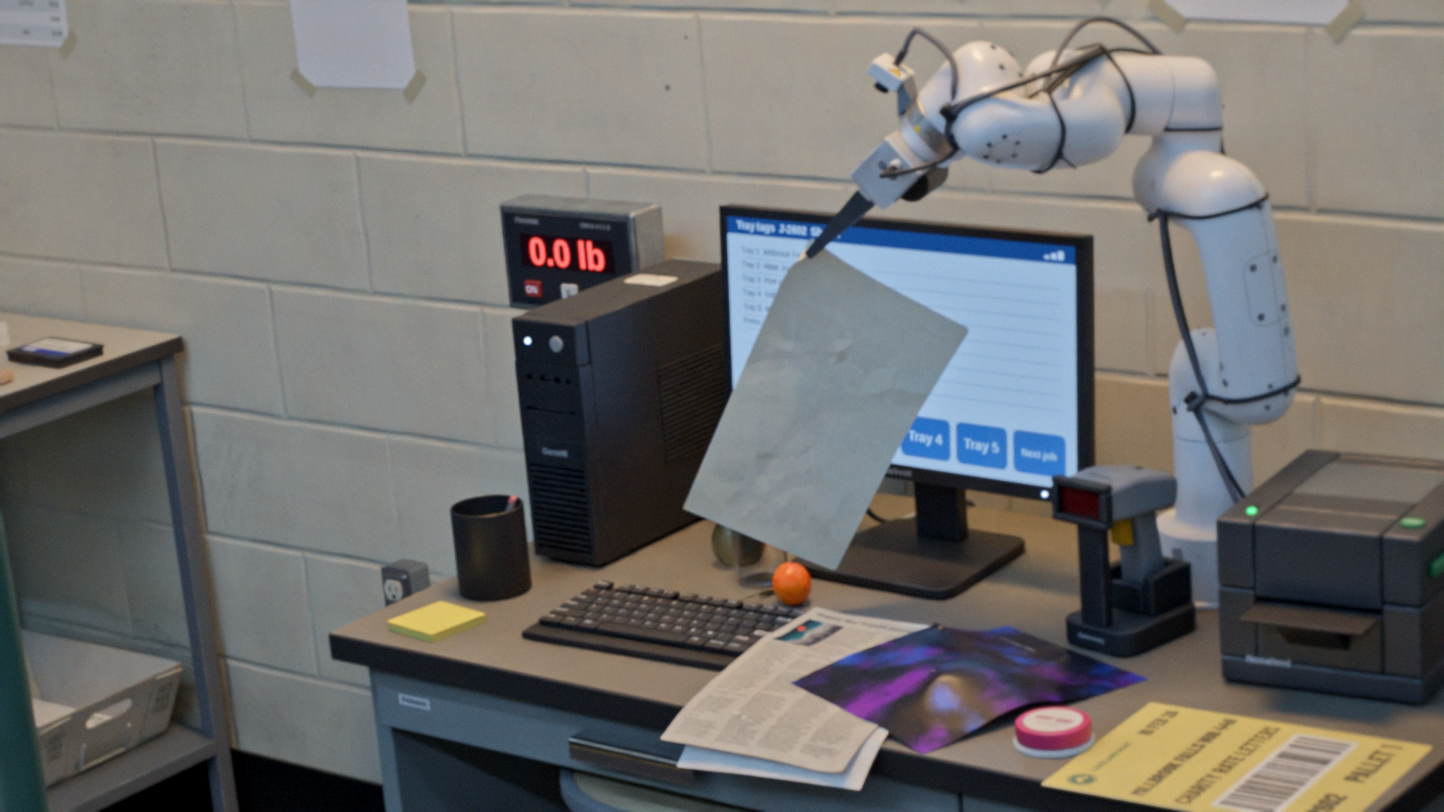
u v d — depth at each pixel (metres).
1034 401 3.189
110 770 4.568
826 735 2.917
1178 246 3.382
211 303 4.434
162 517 4.651
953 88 2.931
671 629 3.185
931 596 3.250
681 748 3.075
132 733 4.627
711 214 3.791
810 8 3.603
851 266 3.130
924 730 2.884
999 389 3.216
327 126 4.174
